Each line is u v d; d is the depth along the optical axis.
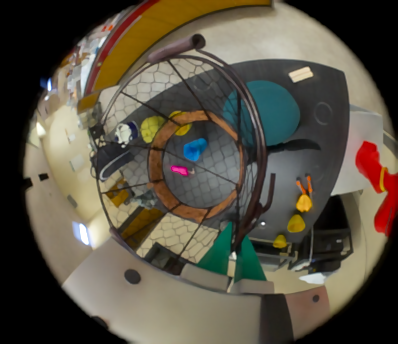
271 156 0.416
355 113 0.157
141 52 0.816
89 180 2.668
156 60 0.092
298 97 0.247
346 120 0.177
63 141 1.456
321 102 0.209
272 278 0.899
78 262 0.552
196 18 0.413
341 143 0.233
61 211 1.004
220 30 0.544
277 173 0.444
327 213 1.032
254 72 0.261
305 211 0.476
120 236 0.154
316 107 0.230
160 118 0.477
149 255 1.509
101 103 2.089
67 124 1.446
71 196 1.906
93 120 2.470
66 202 1.595
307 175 0.366
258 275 0.053
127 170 1.148
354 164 0.266
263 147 0.053
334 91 0.152
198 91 0.377
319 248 0.557
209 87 0.353
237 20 0.376
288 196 0.480
